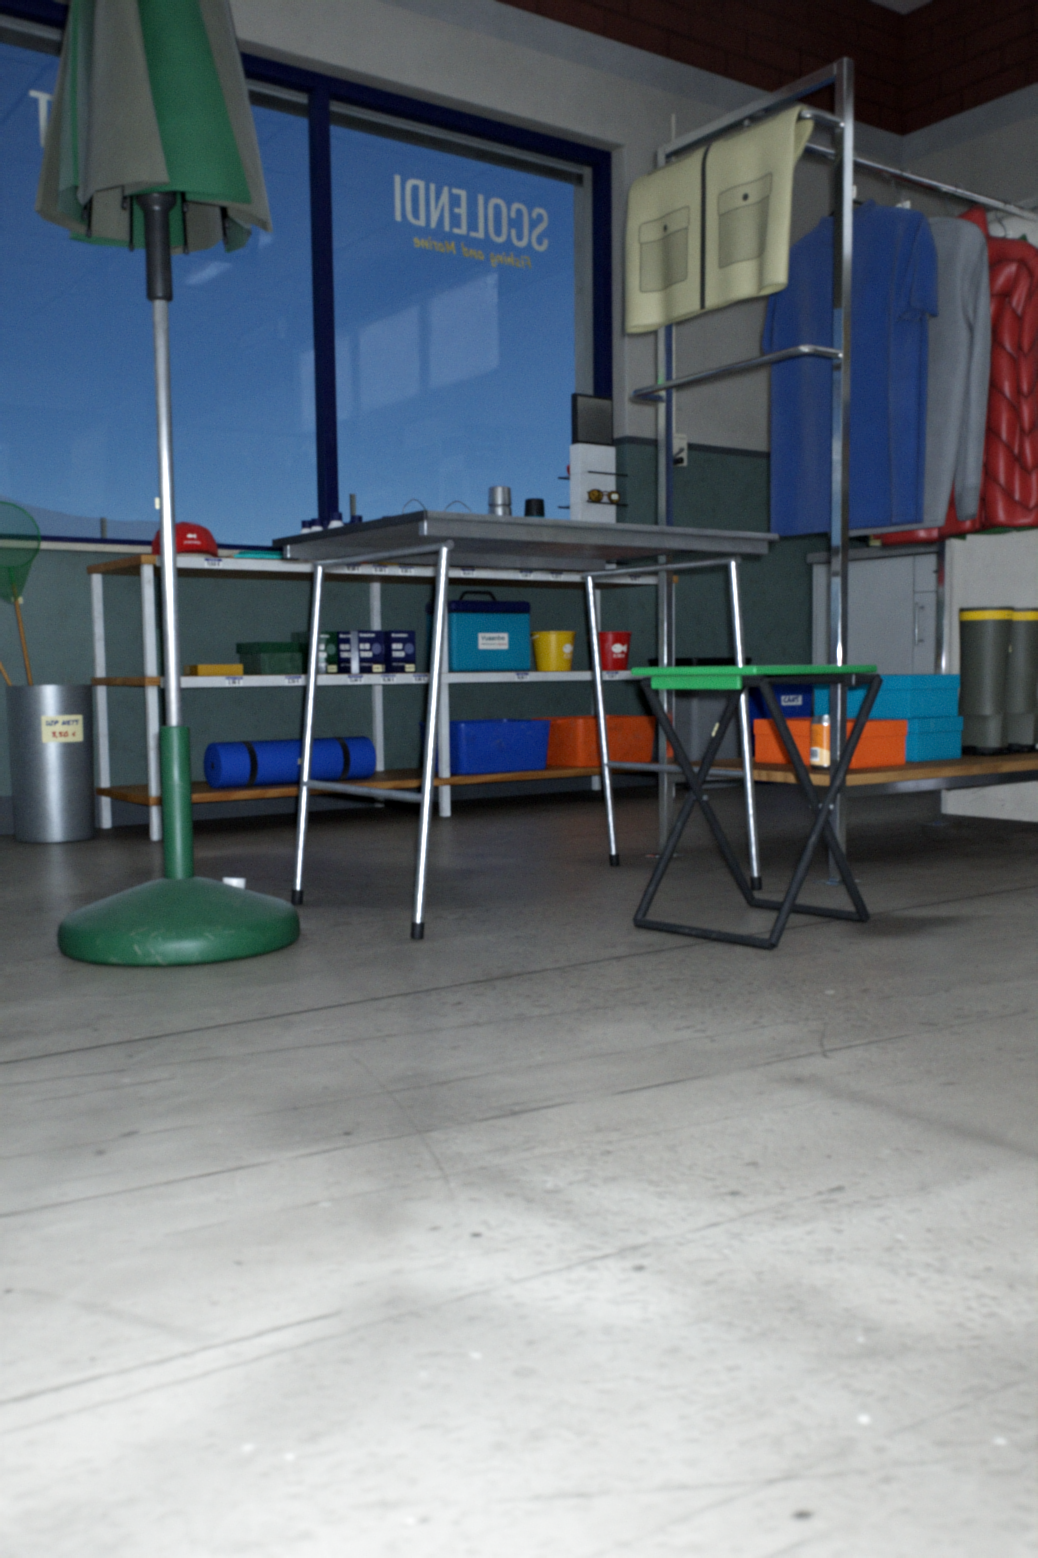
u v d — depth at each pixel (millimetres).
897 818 3977
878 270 2989
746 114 2859
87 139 2081
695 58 5137
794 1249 1040
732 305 5328
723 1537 696
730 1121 1335
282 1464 765
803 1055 1559
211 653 4174
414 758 4620
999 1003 1787
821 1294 964
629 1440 785
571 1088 1447
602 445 4700
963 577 3724
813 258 3131
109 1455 776
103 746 3969
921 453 2939
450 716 4693
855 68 5640
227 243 2224
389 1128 1327
